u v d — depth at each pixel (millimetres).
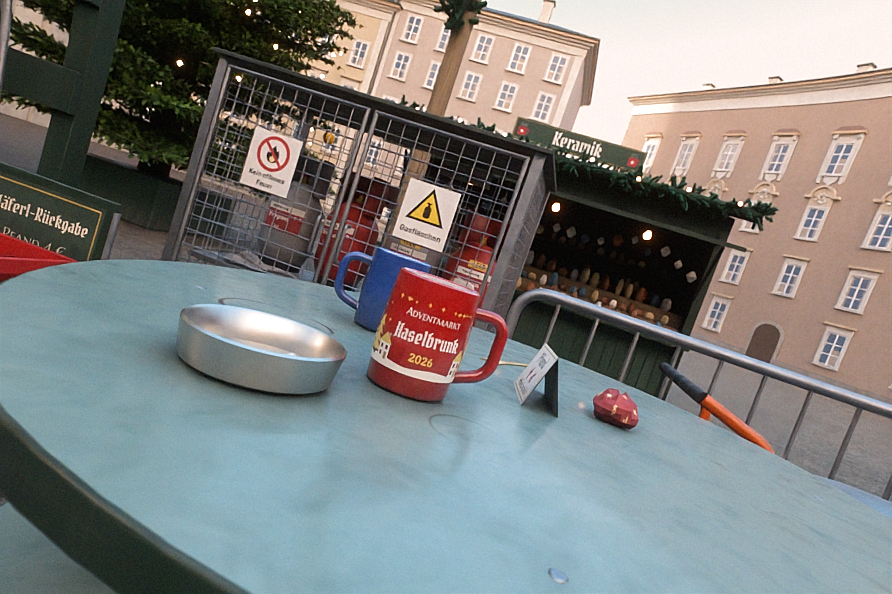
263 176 1951
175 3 7342
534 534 288
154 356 356
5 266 1066
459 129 1846
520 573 247
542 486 357
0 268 1059
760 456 716
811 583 356
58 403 261
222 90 1978
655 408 808
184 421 282
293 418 330
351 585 201
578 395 704
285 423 320
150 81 7542
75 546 204
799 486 619
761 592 315
